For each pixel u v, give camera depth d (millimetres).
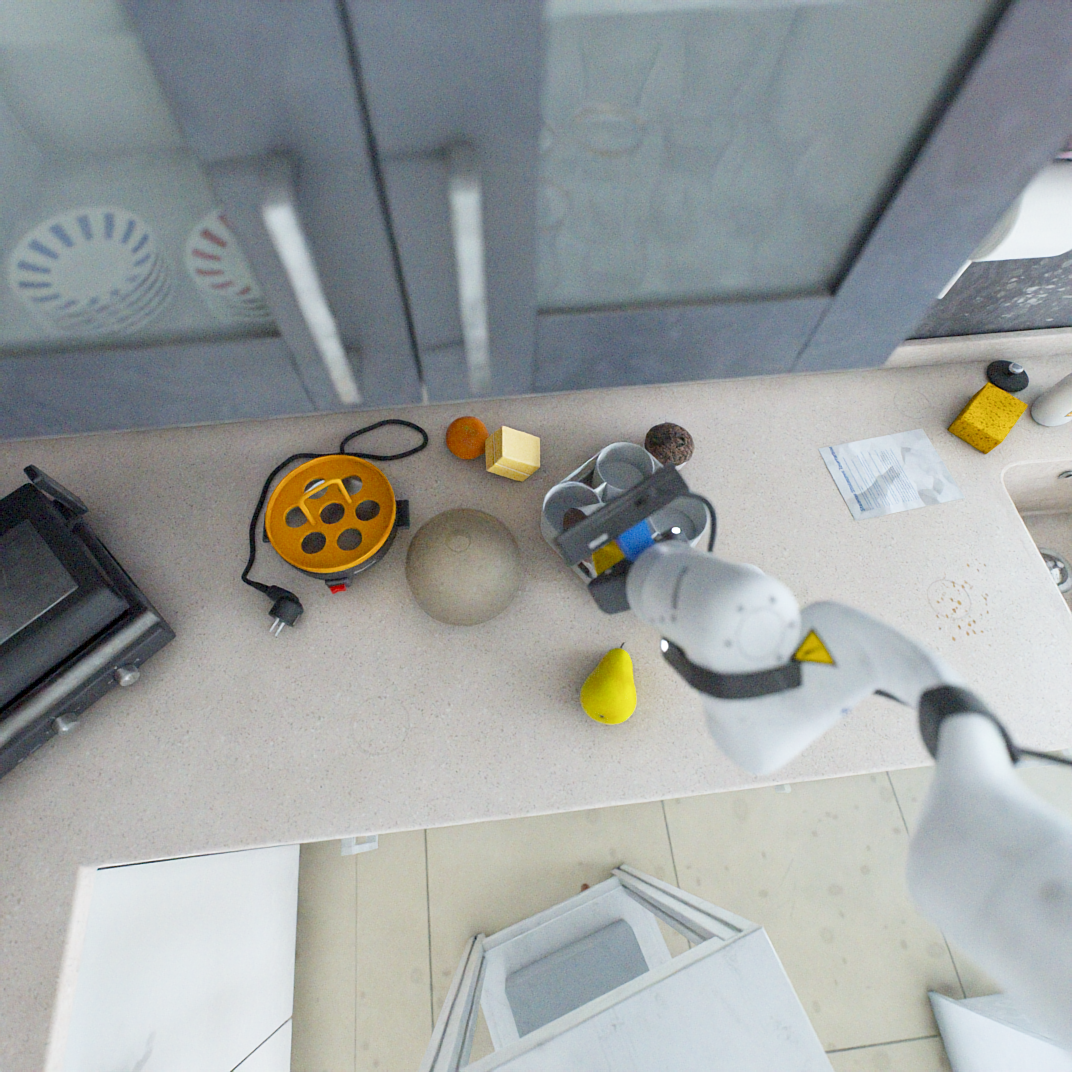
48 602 674
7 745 670
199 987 910
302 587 810
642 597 478
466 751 721
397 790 702
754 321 414
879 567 830
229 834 680
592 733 732
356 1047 1298
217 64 243
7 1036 599
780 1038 593
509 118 275
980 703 340
